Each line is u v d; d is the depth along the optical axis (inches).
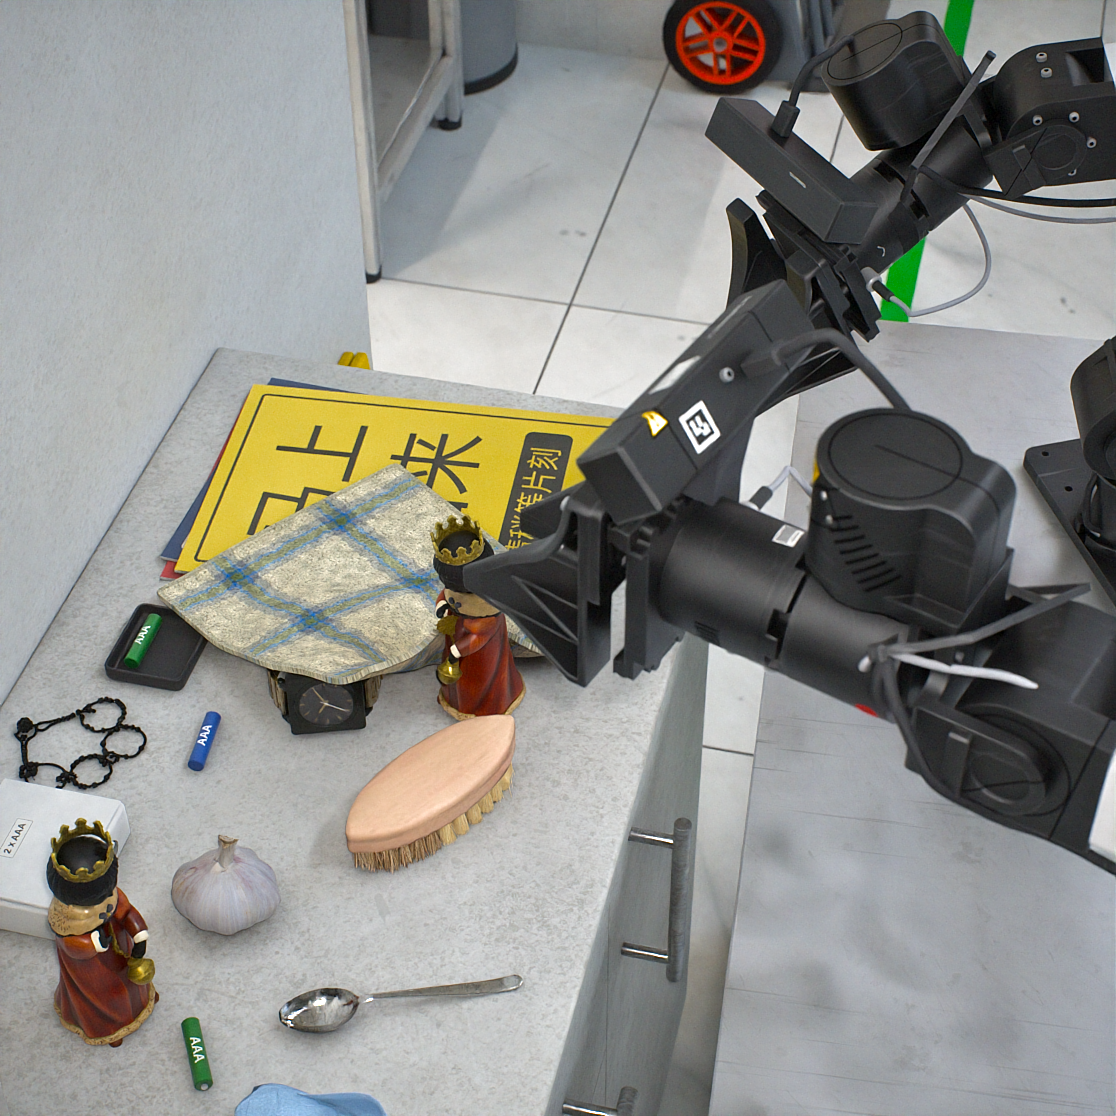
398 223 124.43
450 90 129.92
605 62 138.39
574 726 52.03
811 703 52.28
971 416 60.68
